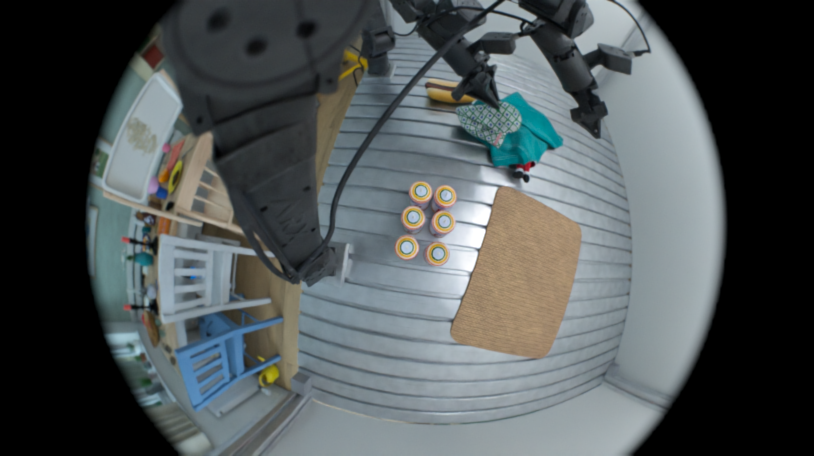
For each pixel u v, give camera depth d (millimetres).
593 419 124
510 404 275
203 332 629
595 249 338
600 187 382
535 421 221
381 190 392
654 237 228
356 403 292
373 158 394
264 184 78
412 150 395
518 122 291
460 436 229
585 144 401
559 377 277
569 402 240
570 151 392
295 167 86
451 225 302
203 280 697
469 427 256
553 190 371
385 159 392
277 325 1076
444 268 348
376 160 393
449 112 423
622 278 314
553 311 314
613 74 273
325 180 388
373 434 228
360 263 353
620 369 208
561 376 277
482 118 326
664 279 161
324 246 177
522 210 359
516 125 294
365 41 309
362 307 348
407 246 296
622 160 368
